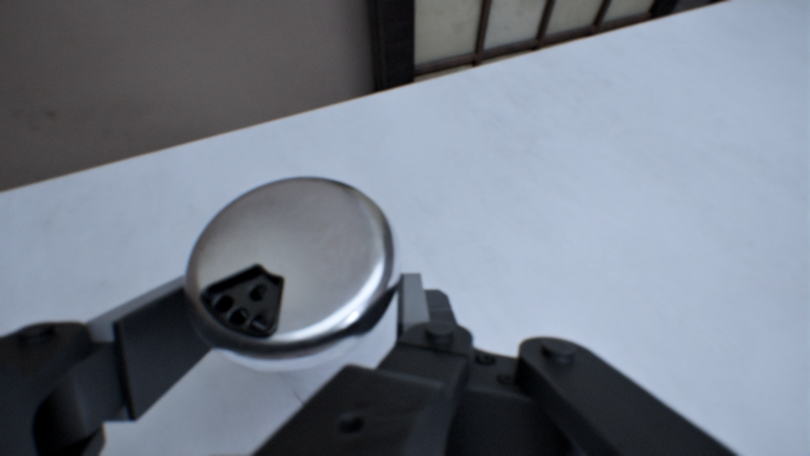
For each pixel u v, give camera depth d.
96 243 0.233
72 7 0.332
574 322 0.205
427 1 0.383
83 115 0.409
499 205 0.249
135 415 0.072
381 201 0.251
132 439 0.174
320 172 0.265
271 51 0.428
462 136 0.285
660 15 0.506
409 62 0.420
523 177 0.262
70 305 0.210
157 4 0.353
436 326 0.061
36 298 0.213
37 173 0.443
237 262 0.086
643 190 0.256
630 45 0.352
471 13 0.412
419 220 0.242
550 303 0.211
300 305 0.080
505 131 0.288
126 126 0.436
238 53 0.416
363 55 0.474
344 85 0.499
